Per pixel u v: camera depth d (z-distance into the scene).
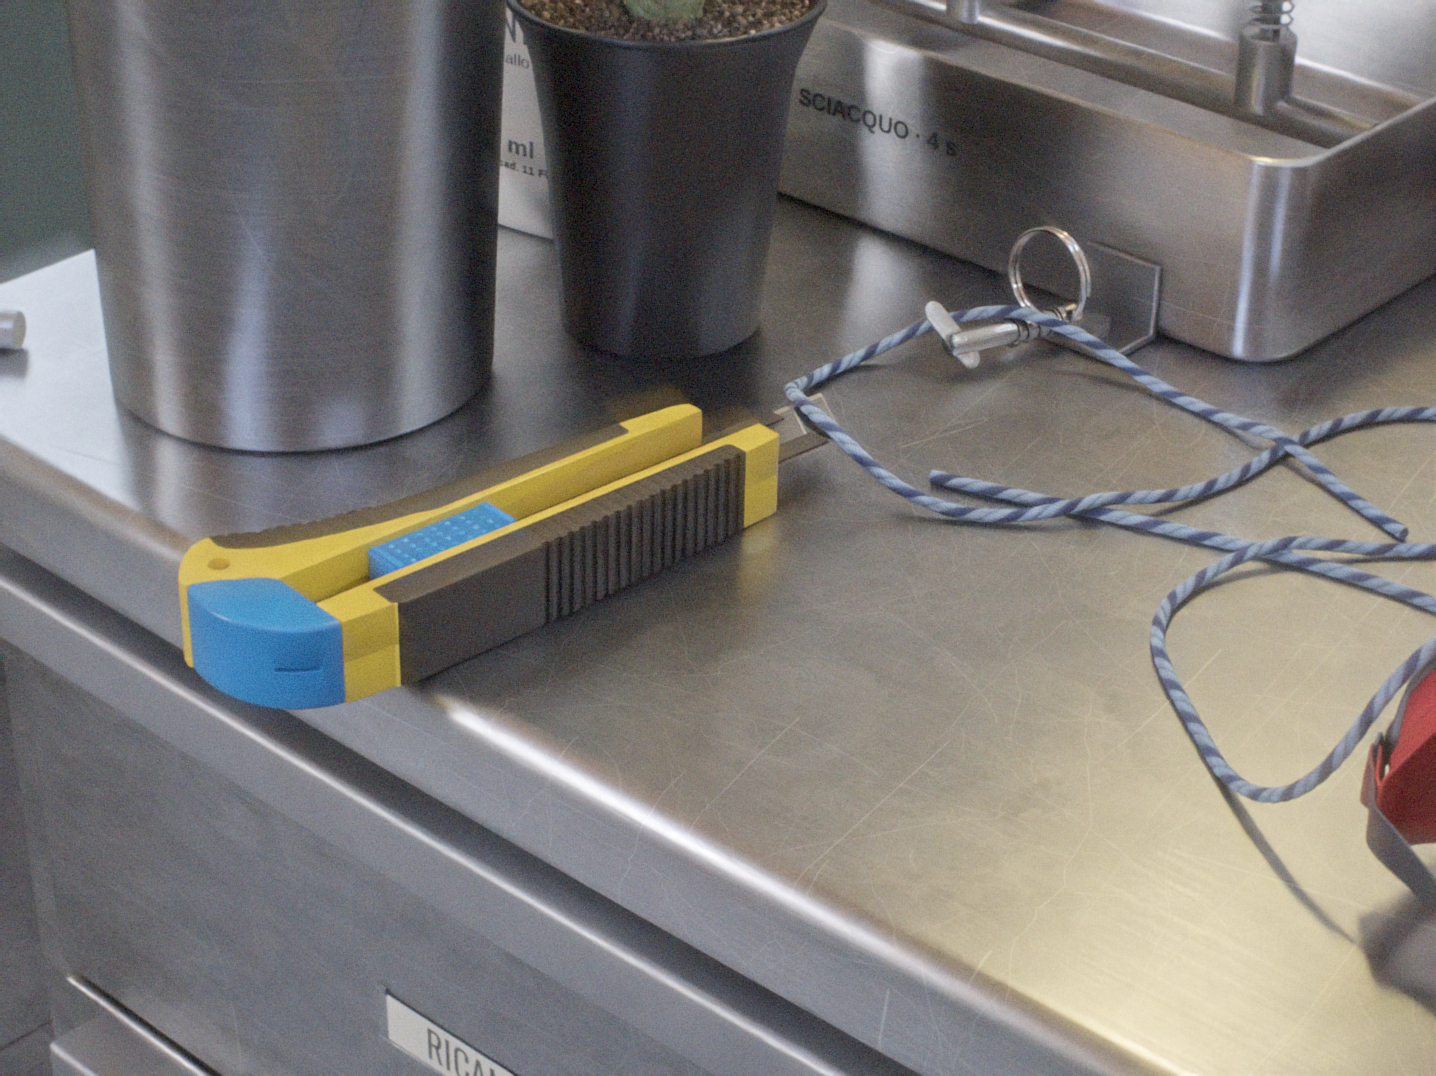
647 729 0.745
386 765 0.786
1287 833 0.712
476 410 0.899
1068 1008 0.649
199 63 0.799
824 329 0.958
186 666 0.854
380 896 0.859
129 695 0.865
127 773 0.938
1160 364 0.943
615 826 0.724
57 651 0.886
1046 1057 0.648
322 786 0.809
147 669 0.853
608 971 0.748
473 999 0.846
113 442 0.874
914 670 0.774
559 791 0.735
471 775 0.759
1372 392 0.931
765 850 0.700
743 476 0.828
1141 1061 0.635
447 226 0.852
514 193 1.011
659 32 0.888
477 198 0.866
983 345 0.929
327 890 0.879
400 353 0.862
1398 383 0.937
